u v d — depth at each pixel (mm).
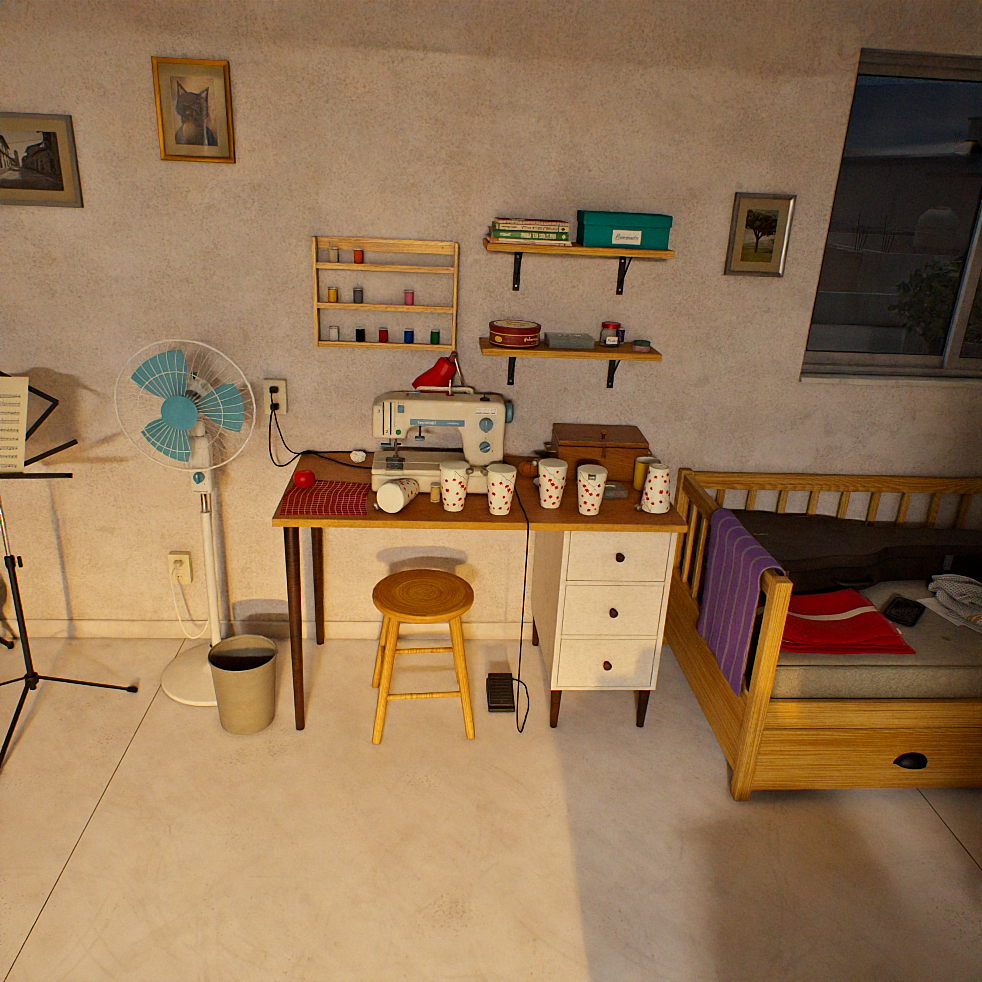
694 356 2802
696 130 2539
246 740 2521
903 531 2831
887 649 2335
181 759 2427
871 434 2954
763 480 2950
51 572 2929
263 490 2871
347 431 2814
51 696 2680
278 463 2839
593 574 2434
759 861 2163
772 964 1877
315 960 1832
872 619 2400
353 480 2583
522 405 2823
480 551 3016
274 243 2574
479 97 2463
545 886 2053
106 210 2506
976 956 1922
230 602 3021
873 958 1904
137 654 2931
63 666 2840
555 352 2561
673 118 2522
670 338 2774
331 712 2670
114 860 2066
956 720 2323
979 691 2329
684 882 2086
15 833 2133
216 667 2448
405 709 2704
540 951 1880
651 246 2478
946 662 2303
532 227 2428
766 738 2302
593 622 2494
